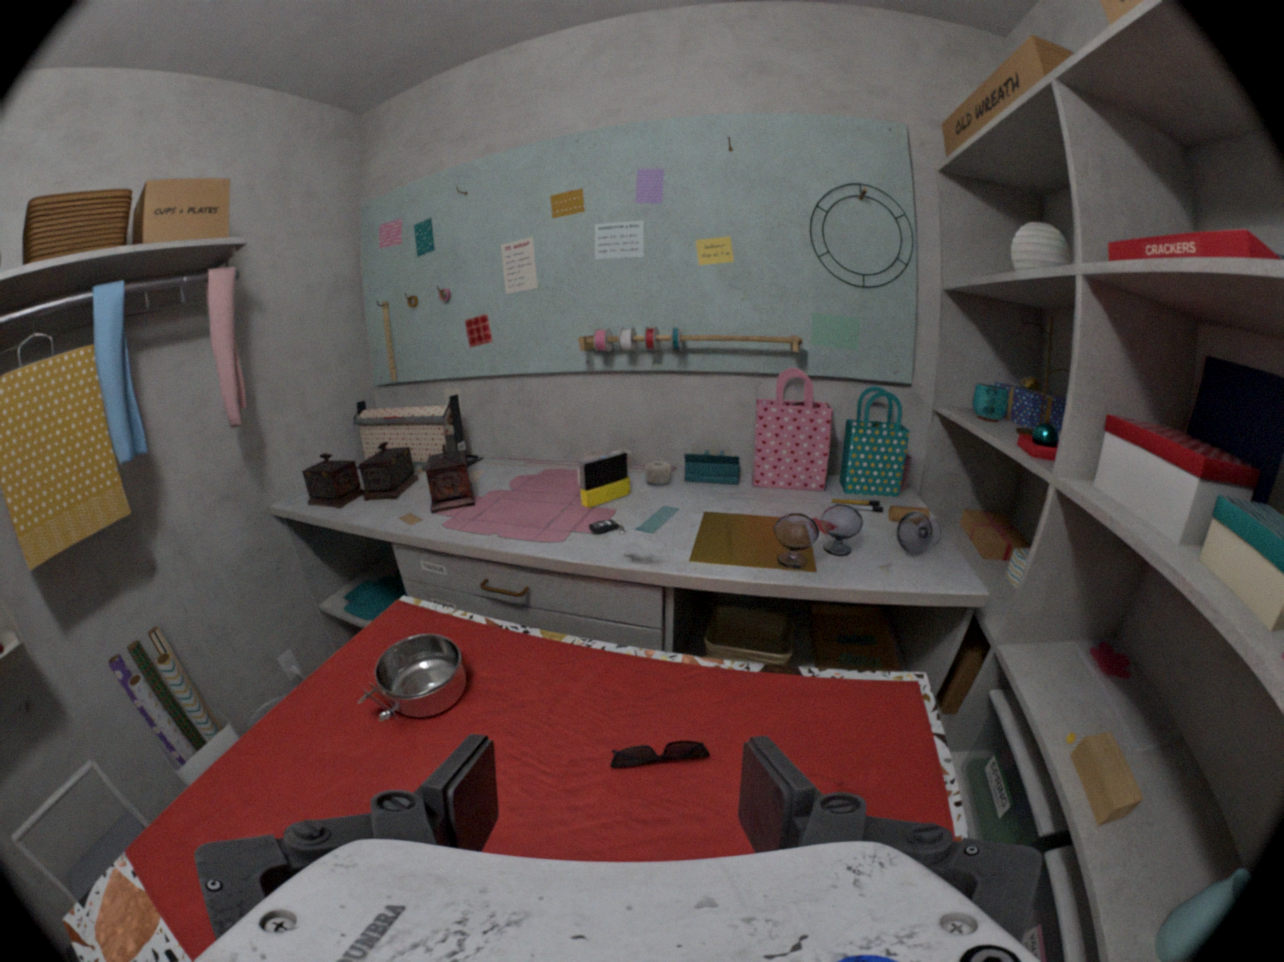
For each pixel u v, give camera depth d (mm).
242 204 860
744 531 936
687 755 530
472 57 995
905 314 995
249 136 773
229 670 981
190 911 174
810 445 1090
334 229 1266
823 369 1126
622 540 925
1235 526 150
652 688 681
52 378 345
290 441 1261
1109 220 309
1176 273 181
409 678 688
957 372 989
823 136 872
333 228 1260
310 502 1170
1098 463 451
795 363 1144
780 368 1162
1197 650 267
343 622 1484
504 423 1507
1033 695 482
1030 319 850
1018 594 576
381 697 639
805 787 79
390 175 1262
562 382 1388
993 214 782
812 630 1113
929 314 986
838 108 834
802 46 774
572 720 620
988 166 659
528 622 977
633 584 848
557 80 1000
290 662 1236
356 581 1537
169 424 797
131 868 168
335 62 774
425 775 503
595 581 873
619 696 667
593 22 882
